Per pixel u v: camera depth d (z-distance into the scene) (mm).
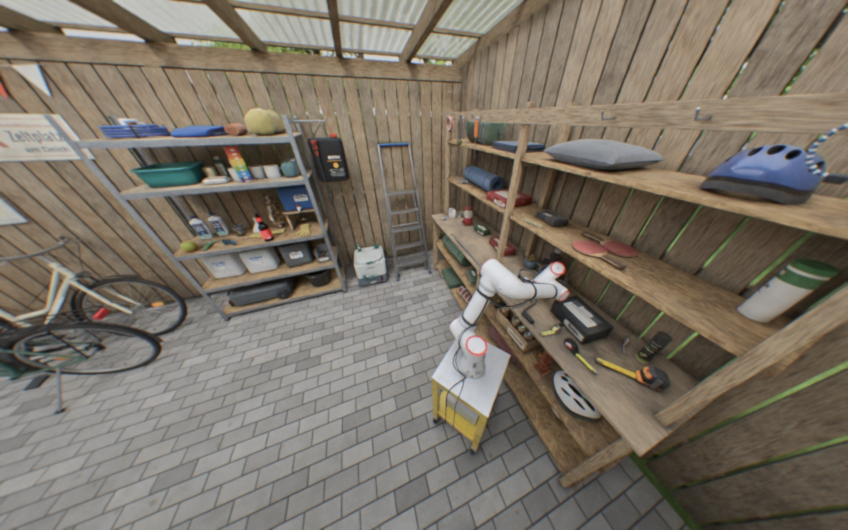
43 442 1402
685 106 595
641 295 810
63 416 1527
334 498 1202
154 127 1503
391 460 1337
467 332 1160
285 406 1588
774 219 515
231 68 1699
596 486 1242
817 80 604
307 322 2245
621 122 740
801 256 677
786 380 748
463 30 1875
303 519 1139
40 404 1589
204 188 1636
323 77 1907
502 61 1710
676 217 930
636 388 929
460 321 1176
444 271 2746
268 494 1214
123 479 1260
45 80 1420
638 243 1080
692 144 847
